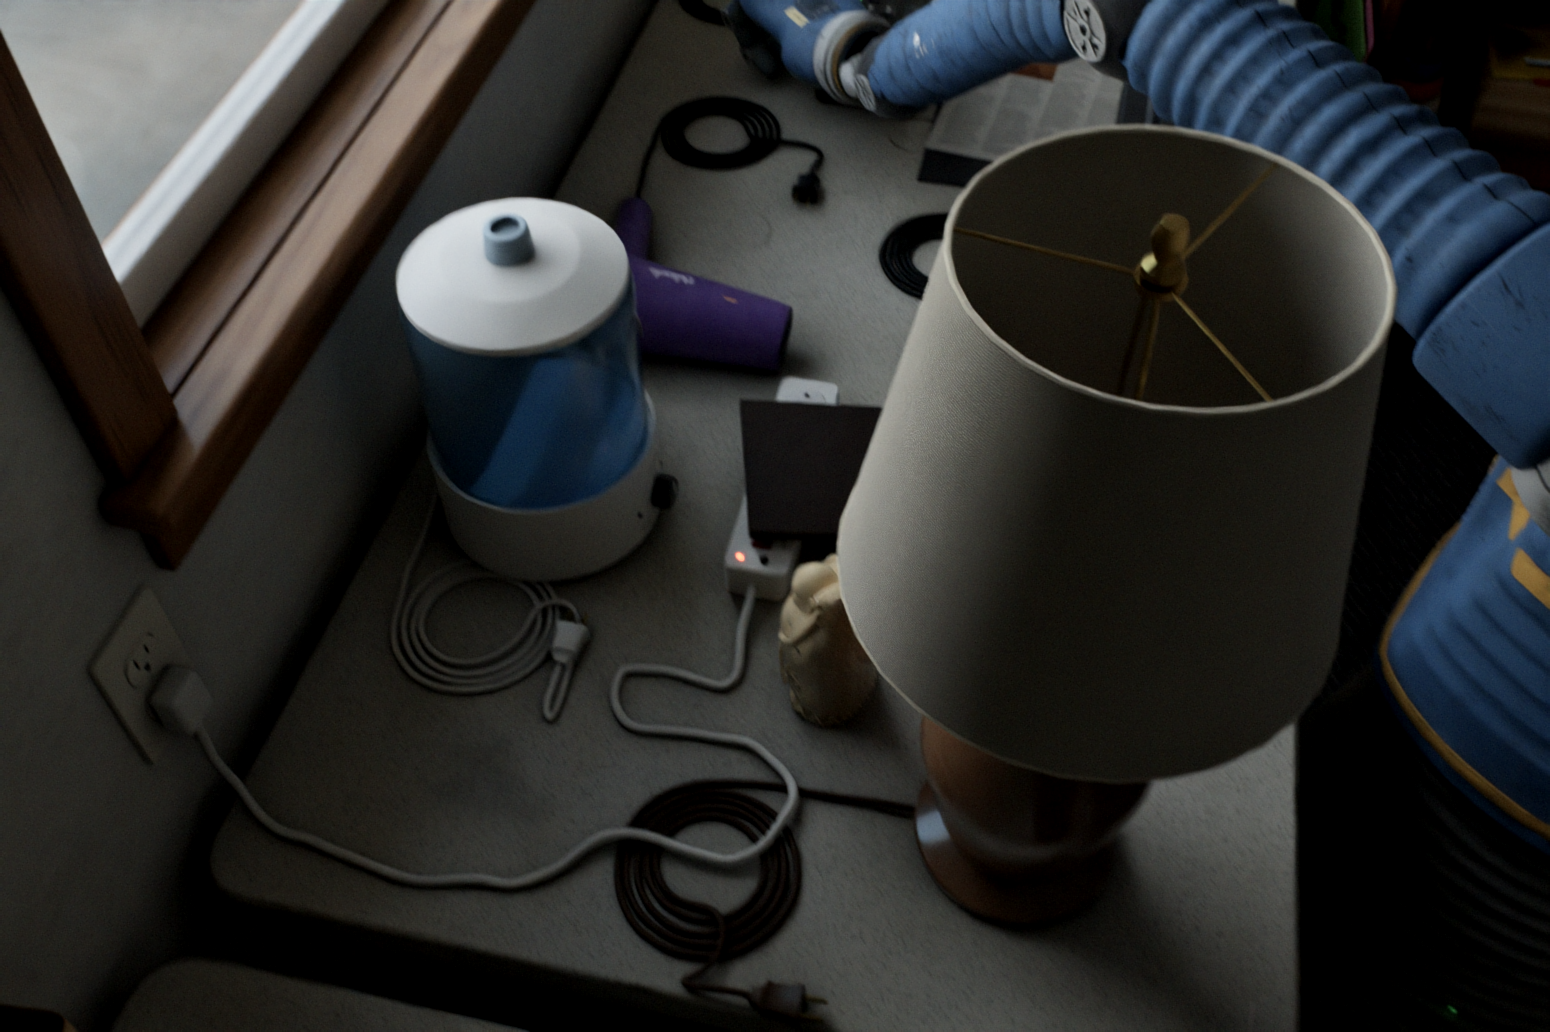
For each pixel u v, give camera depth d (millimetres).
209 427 902
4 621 803
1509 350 783
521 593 1167
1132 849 1019
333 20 1133
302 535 1131
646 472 1150
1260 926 983
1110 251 760
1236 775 1058
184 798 1026
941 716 719
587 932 981
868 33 1457
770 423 1204
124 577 907
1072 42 1012
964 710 705
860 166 1533
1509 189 818
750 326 1287
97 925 946
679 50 1677
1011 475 614
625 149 1554
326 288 1006
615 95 1619
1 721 816
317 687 1110
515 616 1152
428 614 1154
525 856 1017
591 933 980
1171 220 607
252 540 1056
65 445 828
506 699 1102
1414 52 2091
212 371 934
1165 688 661
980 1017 942
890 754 1070
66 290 781
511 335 984
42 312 766
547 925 984
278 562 1101
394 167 1081
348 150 1093
